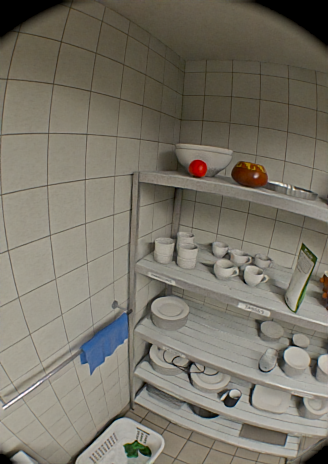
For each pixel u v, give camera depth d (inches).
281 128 36.08
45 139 21.31
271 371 36.12
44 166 22.44
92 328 37.59
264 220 43.74
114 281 40.41
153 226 47.67
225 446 48.49
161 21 23.43
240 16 18.50
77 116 23.90
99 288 36.98
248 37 24.23
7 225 20.28
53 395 30.90
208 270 40.49
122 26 22.65
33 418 26.67
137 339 54.67
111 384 48.43
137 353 56.91
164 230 52.50
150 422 57.93
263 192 26.80
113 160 32.13
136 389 63.74
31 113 18.50
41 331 27.29
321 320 26.93
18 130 18.01
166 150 44.24
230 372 37.44
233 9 17.12
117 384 51.22
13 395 23.07
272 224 43.06
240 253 44.05
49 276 27.13
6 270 21.19
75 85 21.67
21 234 22.15
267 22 17.95
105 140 29.43
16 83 15.33
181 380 51.34
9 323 22.37
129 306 47.17
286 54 25.80
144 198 42.07
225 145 43.16
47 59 16.81
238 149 42.07
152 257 43.82
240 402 44.11
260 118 37.55
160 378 51.69
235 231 47.73
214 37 27.00
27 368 25.47
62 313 30.49
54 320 29.24
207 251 48.43
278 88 33.18
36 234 24.01
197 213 51.05
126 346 50.41
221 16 19.71
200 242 52.77
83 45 19.56
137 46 27.09
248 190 27.69
